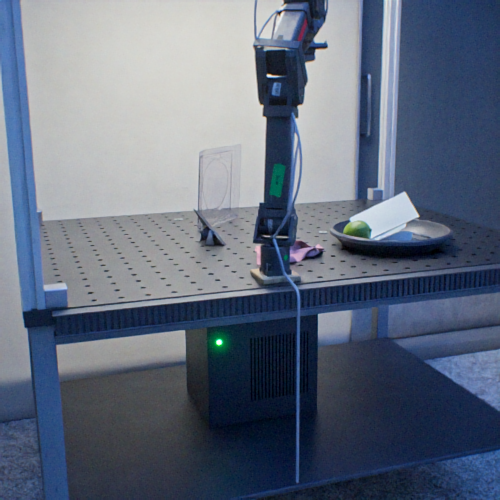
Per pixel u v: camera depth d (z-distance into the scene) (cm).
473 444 178.6
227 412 189.2
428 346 292.0
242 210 224.9
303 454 174.8
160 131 238.7
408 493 198.7
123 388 213.5
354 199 266.3
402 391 209.3
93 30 225.1
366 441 180.7
